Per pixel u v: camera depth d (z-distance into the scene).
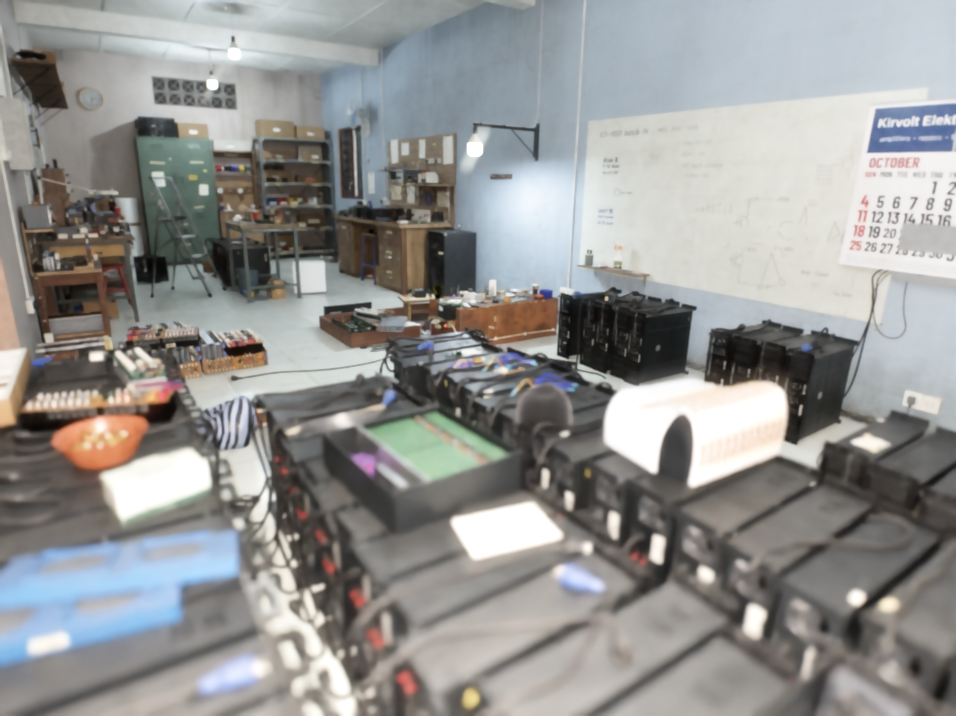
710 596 1.117
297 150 9.949
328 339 4.846
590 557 1.269
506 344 4.807
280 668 0.954
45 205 4.032
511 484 1.525
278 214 6.487
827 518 1.433
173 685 0.912
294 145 10.032
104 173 8.573
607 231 4.910
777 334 3.328
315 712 1.407
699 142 4.047
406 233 6.645
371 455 1.602
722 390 1.614
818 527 1.394
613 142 4.706
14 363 2.260
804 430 2.990
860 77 3.141
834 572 1.225
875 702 0.759
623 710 0.889
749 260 3.867
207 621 1.125
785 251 3.650
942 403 3.047
